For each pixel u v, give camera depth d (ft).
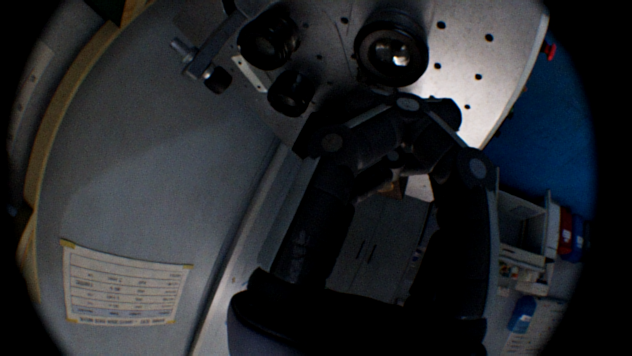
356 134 0.190
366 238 4.190
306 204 0.166
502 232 3.392
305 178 0.182
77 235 0.591
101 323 0.612
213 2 0.514
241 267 2.405
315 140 0.201
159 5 0.673
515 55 0.195
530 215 2.485
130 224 1.025
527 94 1.231
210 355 2.099
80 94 0.485
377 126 0.189
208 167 1.614
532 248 2.160
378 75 0.475
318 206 0.164
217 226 1.878
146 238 1.167
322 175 0.175
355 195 0.283
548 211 1.730
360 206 4.565
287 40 0.523
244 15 0.336
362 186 0.291
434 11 0.283
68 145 0.494
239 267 2.366
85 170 0.647
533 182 2.322
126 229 0.994
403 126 0.190
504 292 2.497
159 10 0.698
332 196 0.171
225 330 2.369
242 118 1.793
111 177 0.844
